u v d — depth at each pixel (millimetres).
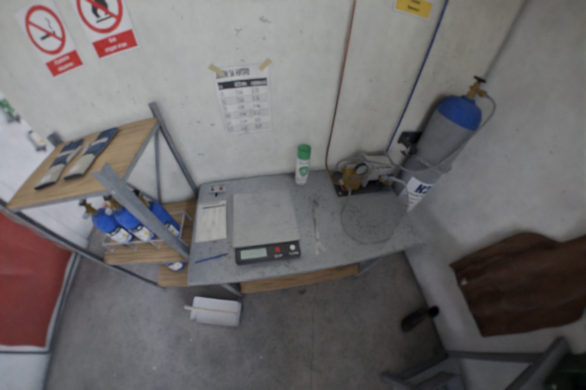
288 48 527
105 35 351
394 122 837
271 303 1278
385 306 1237
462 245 920
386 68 609
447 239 1043
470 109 556
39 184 353
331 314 1224
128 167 433
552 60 317
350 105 740
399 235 776
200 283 649
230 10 405
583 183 305
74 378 718
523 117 496
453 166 952
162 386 837
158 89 544
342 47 539
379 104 746
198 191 993
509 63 484
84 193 366
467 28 452
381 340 1079
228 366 980
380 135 898
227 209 861
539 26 311
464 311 862
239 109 684
